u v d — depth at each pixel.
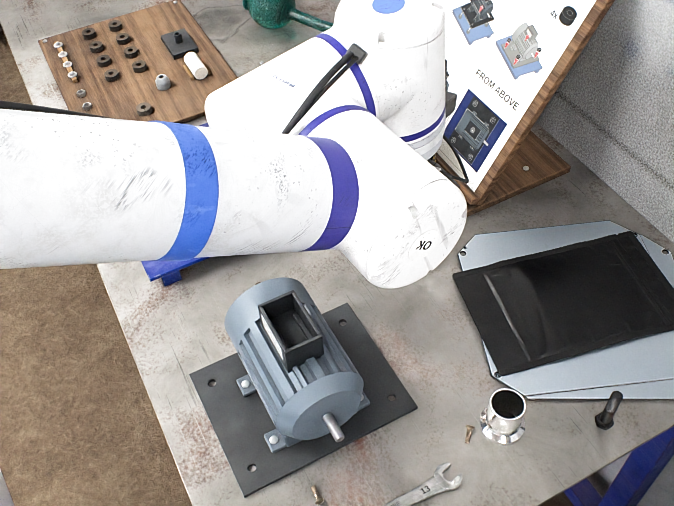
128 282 0.959
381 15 0.633
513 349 0.857
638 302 0.894
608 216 1.001
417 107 0.681
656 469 1.095
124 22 1.360
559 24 0.892
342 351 0.768
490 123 0.979
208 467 0.785
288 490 0.765
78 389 1.750
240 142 0.459
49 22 1.387
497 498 0.750
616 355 0.849
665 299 0.895
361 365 0.855
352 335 0.883
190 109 1.180
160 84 1.207
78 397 1.736
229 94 0.609
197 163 0.424
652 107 0.906
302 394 0.713
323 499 0.750
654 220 0.982
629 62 0.912
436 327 0.892
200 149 0.430
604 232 0.974
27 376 1.780
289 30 1.336
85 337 1.850
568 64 0.886
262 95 0.606
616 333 0.860
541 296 0.890
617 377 0.830
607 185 1.040
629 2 0.874
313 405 0.716
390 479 0.768
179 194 0.414
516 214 1.010
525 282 0.909
